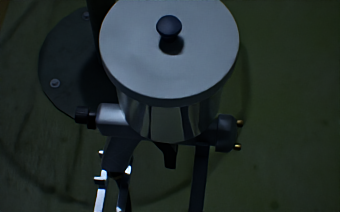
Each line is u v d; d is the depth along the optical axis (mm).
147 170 1758
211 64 483
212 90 480
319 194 1723
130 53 487
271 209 1703
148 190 1730
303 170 1756
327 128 1815
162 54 487
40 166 1765
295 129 1815
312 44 1951
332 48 1943
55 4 2028
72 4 2028
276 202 1711
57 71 1896
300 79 1893
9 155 1781
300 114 1837
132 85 474
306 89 1877
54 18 2002
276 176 1748
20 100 1864
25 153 1784
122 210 733
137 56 486
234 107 1850
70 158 1776
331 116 1833
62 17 2004
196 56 486
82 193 1727
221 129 612
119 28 498
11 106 1855
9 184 1740
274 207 1706
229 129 611
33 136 1809
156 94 471
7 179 1747
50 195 1725
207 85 474
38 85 1888
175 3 510
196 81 476
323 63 1920
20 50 1946
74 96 1856
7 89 1882
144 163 1768
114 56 486
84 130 1817
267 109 1845
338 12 2007
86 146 1793
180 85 474
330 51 1938
